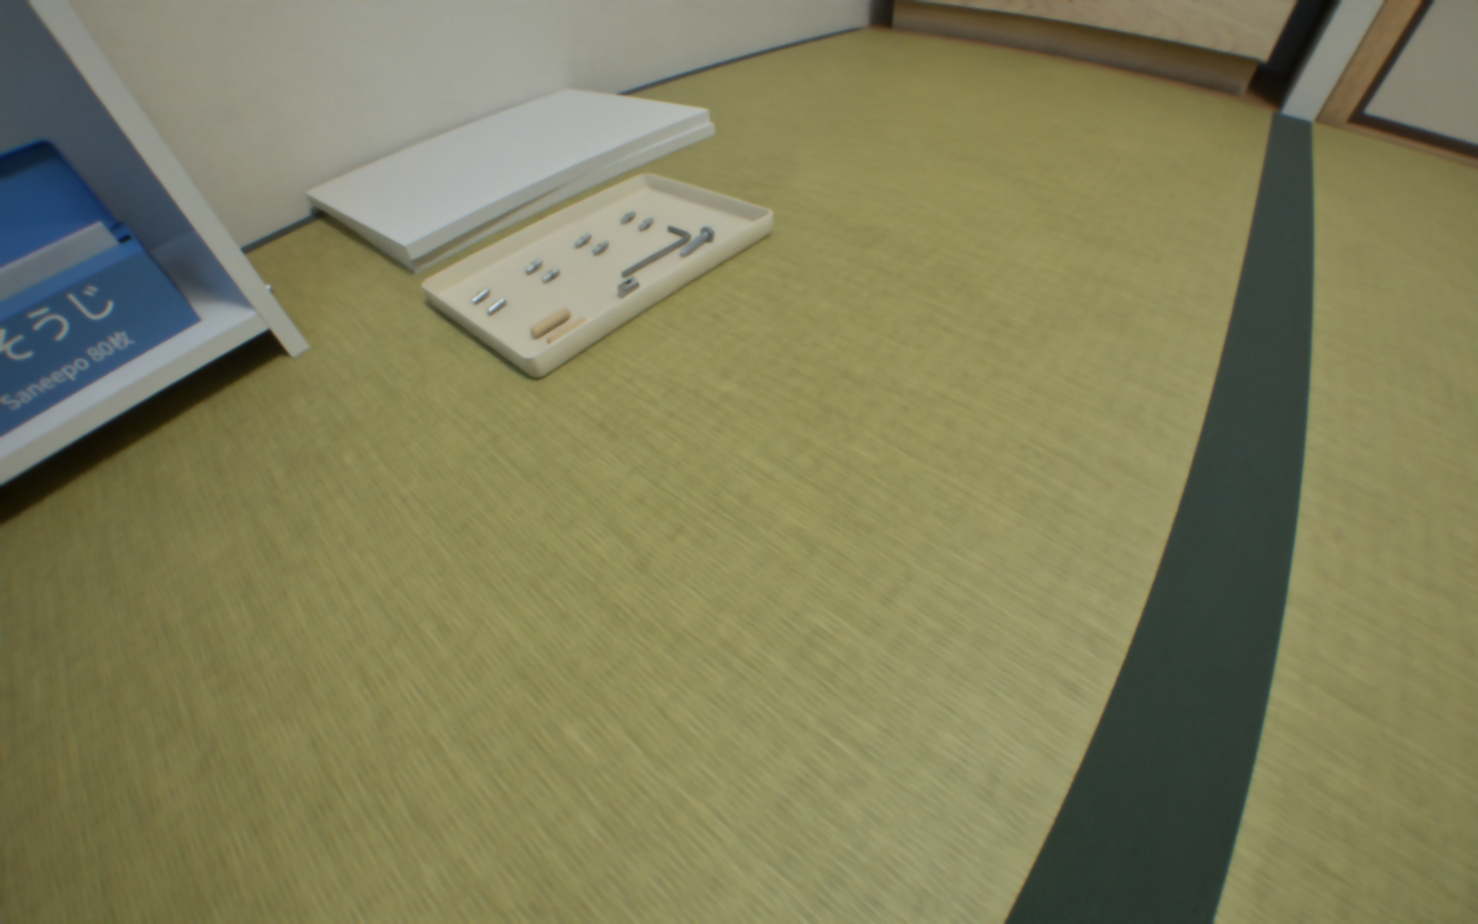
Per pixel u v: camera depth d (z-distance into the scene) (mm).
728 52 898
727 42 884
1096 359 328
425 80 580
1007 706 198
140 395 304
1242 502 251
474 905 162
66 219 314
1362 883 145
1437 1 549
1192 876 154
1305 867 150
